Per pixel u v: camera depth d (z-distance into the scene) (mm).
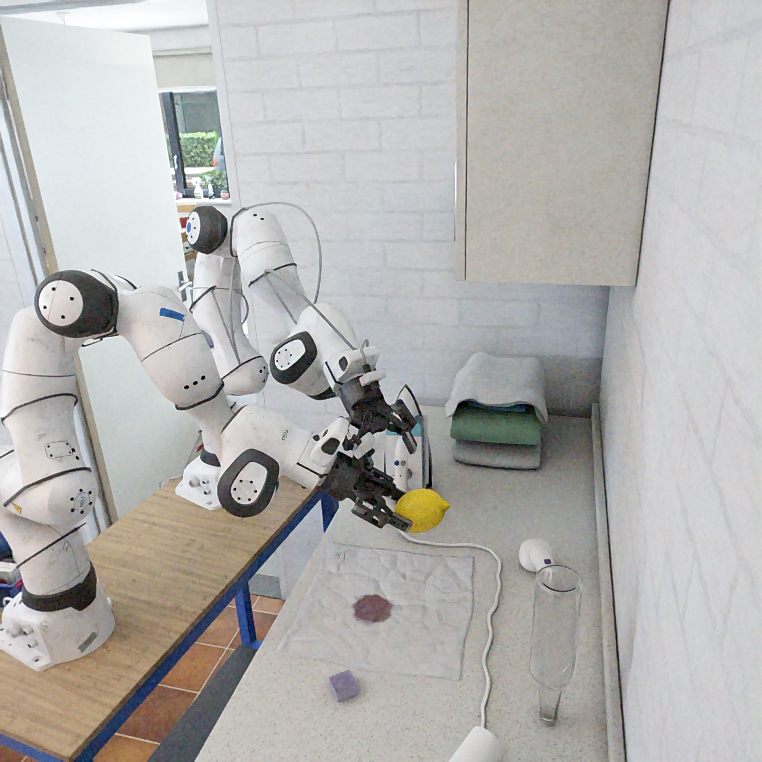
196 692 2196
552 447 1778
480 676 1084
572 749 957
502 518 1488
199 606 1310
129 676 1154
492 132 1119
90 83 2492
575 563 1335
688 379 654
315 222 1946
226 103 1875
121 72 2657
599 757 943
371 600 1259
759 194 456
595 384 1918
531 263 1189
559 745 963
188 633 1263
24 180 2277
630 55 1024
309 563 1369
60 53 2337
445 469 1694
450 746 969
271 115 1855
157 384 1057
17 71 2162
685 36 819
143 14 5367
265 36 1776
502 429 1647
